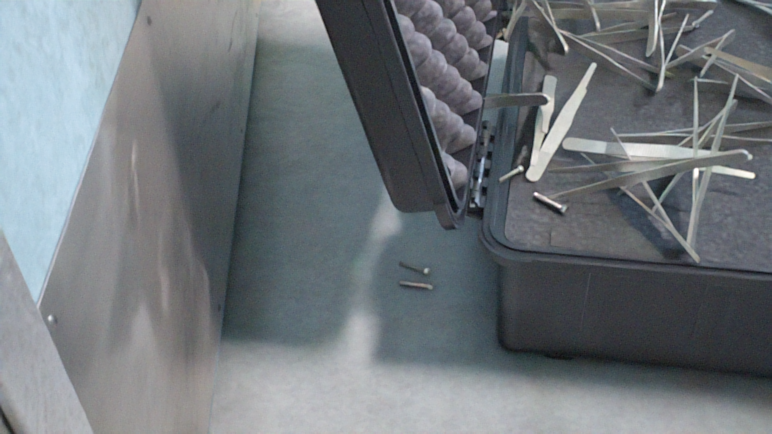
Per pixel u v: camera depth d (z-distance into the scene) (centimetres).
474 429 63.6
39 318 31.1
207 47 71.5
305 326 71.8
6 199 30.7
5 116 31.0
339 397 66.2
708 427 62.9
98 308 39.6
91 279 38.9
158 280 50.8
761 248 59.2
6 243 28.7
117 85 44.9
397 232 80.1
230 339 71.1
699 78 75.4
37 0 34.8
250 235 80.6
